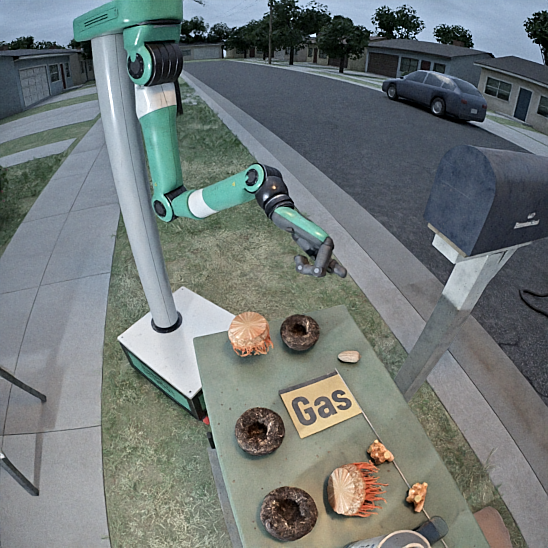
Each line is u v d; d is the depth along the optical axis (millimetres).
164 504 1057
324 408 527
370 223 2839
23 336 1656
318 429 495
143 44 584
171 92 724
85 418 1307
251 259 2346
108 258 2302
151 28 559
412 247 2556
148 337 1383
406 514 374
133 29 549
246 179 678
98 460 1155
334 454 463
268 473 438
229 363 602
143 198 1008
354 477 368
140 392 1464
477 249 605
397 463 444
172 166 825
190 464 1209
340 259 2360
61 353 1590
